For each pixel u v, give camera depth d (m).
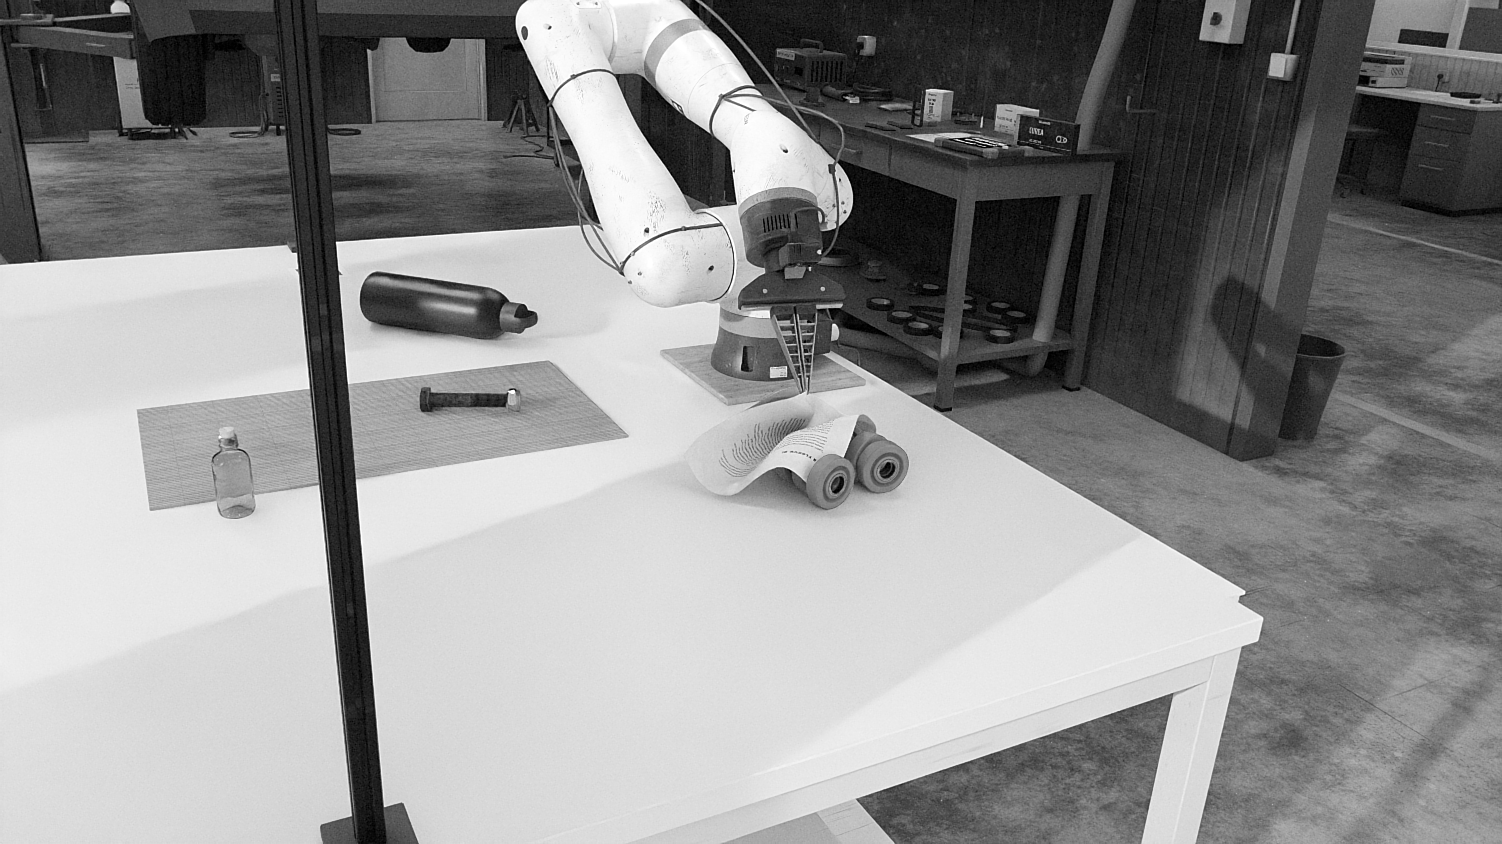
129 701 0.998
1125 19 3.935
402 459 1.470
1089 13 4.267
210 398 1.636
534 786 0.924
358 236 6.198
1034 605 1.218
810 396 1.561
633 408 1.675
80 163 7.664
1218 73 3.800
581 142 1.687
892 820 2.228
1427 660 2.834
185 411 1.580
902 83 5.343
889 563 1.287
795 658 1.107
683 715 1.018
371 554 1.252
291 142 0.653
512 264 2.368
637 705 1.028
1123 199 4.239
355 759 0.807
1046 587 1.254
